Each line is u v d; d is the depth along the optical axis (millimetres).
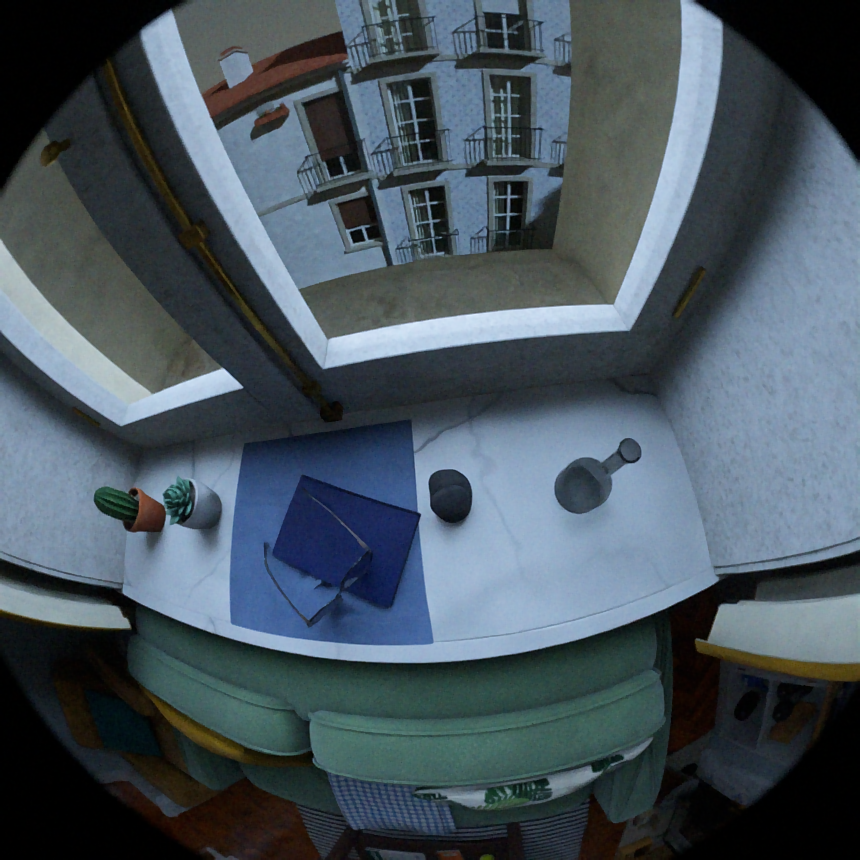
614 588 286
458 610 303
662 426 374
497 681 308
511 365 365
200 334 241
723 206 134
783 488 157
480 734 244
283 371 316
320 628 302
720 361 247
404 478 388
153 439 439
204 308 204
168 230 126
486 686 306
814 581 105
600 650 307
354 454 412
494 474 377
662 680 345
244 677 316
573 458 372
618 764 178
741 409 222
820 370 101
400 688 314
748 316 185
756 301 167
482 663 328
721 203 132
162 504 402
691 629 757
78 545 238
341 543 344
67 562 195
